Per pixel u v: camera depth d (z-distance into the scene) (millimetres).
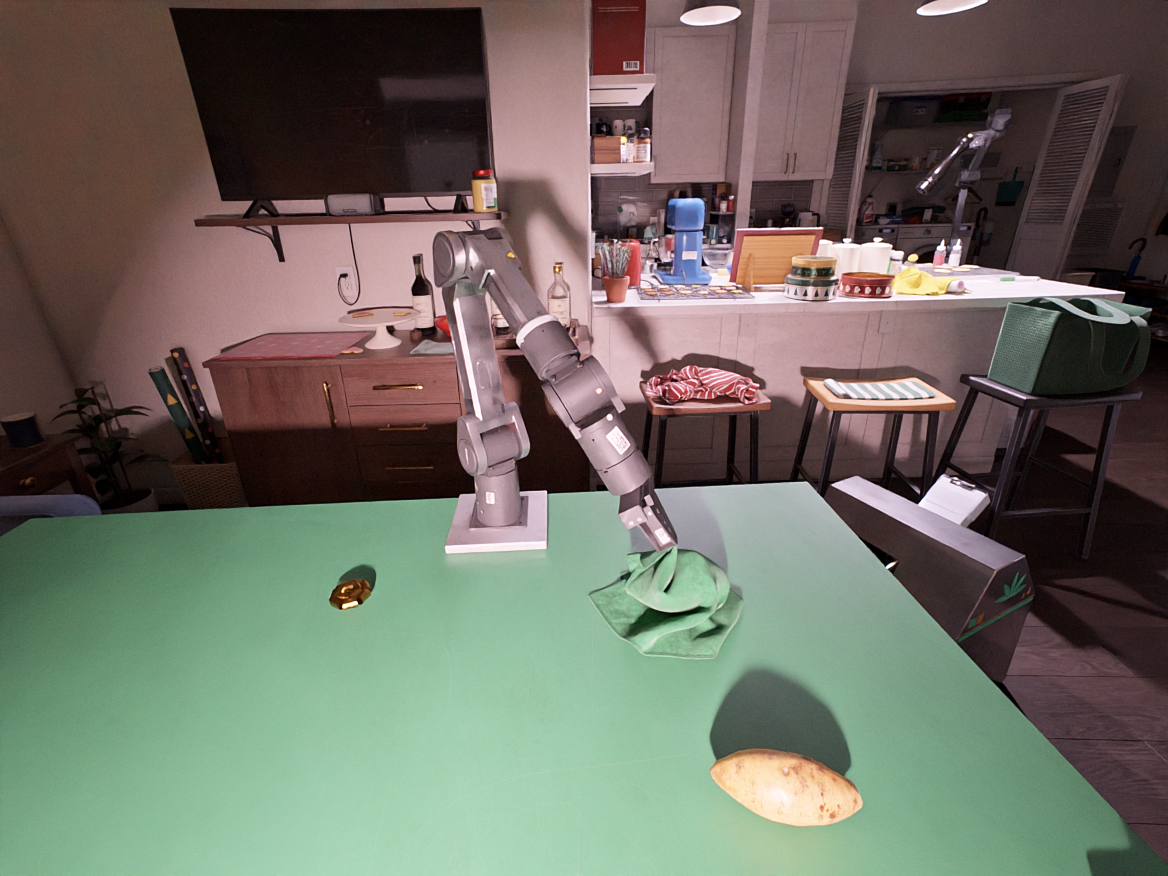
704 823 448
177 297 2155
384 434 1927
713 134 4237
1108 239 4853
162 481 2460
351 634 649
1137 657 1595
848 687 566
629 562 719
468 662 606
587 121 1943
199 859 436
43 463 1746
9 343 2048
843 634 633
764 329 2318
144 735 536
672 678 581
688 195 4703
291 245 2086
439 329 2186
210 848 442
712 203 4352
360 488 2008
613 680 580
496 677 586
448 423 1914
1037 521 2224
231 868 429
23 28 1833
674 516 874
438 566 767
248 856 436
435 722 537
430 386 1863
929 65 4377
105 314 2178
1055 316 1701
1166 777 1286
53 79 1884
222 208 2035
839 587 708
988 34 4311
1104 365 1790
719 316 2290
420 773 490
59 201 2024
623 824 448
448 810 461
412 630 653
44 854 447
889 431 2503
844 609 671
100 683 595
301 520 884
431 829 448
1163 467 2631
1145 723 1407
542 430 1928
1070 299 1979
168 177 1995
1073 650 1615
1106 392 1806
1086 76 4421
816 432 2501
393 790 477
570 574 745
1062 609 1767
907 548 1399
